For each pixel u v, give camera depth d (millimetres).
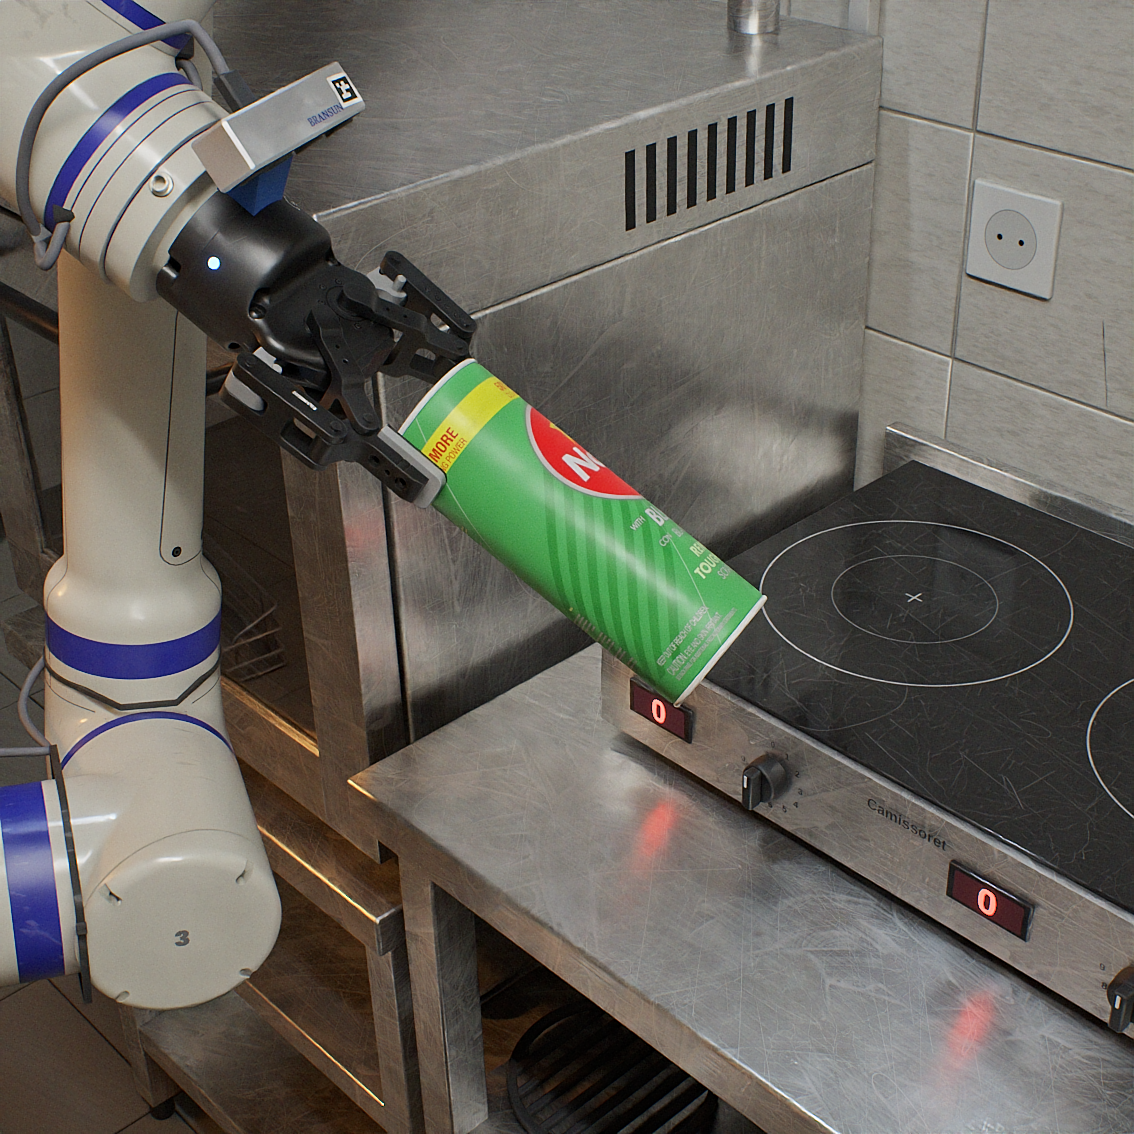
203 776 1065
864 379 1627
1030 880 1041
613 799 1245
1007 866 1051
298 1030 1660
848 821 1142
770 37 1432
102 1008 2292
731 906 1148
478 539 812
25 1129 2123
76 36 789
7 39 786
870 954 1107
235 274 796
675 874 1176
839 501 1411
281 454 1243
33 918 998
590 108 1278
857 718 1161
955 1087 1013
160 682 1113
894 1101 1005
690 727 1227
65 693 1121
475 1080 1427
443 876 1217
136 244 795
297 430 794
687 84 1324
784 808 1183
